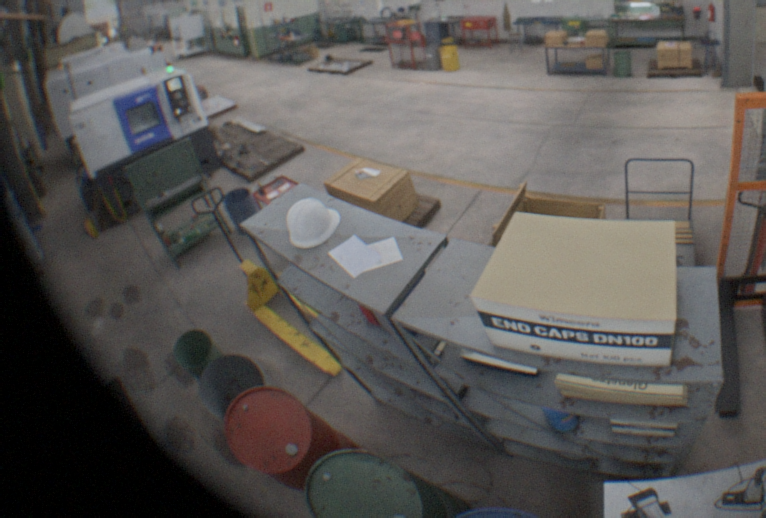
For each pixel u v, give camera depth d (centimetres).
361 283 88.4
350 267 94.5
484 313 70.3
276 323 152.5
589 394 75.8
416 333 98.7
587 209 308.5
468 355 88.2
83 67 235.8
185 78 320.3
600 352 67.1
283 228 104.8
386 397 123.8
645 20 980.2
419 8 1186.0
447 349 94.0
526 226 97.8
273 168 393.9
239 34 1008.4
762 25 952.6
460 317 82.3
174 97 295.1
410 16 1157.1
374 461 51.6
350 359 119.6
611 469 91.7
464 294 92.1
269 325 147.0
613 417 69.0
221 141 409.2
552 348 69.4
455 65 895.4
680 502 49.0
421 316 80.1
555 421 77.6
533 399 75.9
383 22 1161.6
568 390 77.5
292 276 110.1
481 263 107.5
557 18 1059.7
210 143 349.1
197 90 585.2
